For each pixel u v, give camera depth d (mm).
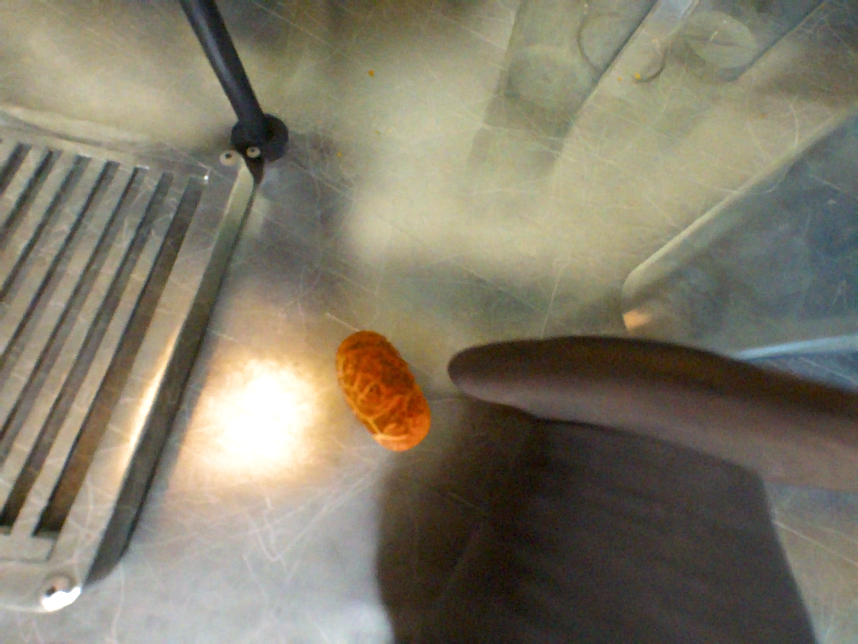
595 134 216
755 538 73
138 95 189
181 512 135
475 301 174
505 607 74
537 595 72
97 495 119
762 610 66
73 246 157
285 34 213
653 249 195
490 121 210
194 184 171
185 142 163
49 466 120
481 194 194
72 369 130
